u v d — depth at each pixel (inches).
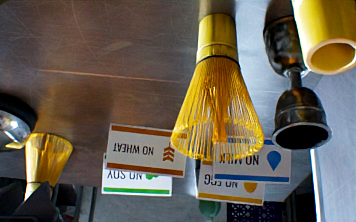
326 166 13.78
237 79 11.16
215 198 21.33
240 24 12.90
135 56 14.63
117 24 13.25
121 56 14.67
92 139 20.49
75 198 121.08
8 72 15.90
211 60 11.52
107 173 21.53
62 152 22.09
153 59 14.72
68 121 19.05
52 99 17.46
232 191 21.51
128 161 18.72
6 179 94.97
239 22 12.82
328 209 13.22
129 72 15.47
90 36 13.82
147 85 16.15
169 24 13.11
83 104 17.66
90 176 24.83
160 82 15.92
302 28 7.81
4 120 17.02
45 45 14.35
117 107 17.71
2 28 13.65
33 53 14.78
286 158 19.03
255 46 13.76
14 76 16.12
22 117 17.77
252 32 13.18
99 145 21.03
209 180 21.42
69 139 20.67
